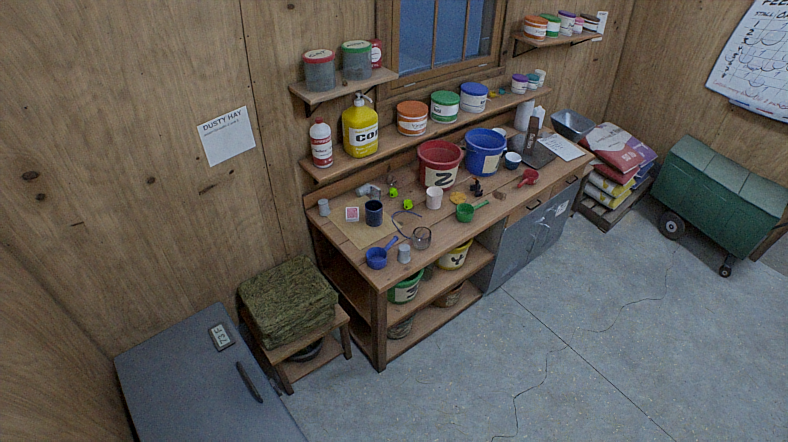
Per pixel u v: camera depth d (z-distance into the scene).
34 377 0.948
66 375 1.143
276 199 1.927
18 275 1.130
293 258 2.137
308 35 1.515
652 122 3.489
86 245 1.364
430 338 2.584
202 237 1.762
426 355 2.496
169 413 1.314
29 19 0.877
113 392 1.526
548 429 2.122
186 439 1.250
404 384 2.353
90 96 1.086
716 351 2.405
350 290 2.252
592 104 3.600
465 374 2.401
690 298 2.775
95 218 1.338
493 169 2.276
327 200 2.010
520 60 2.482
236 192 1.751
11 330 0.951
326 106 1.793
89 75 1.046
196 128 1.447
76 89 1.041
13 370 0.878
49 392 0.982
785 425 2.011
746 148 2.777
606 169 3.153
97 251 1.415
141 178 1.399
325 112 1.810
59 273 1.330
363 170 2.168
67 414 1.016
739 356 2.361
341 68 1.716
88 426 1.104
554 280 2.929
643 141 3.677
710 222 2.807
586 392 2.278
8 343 0.911
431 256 1.863
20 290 1.099
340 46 1.641
